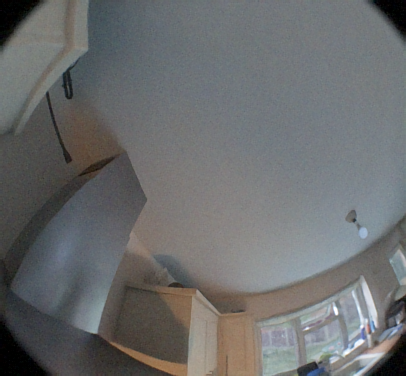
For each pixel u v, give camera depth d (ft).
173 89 1.076
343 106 0.971
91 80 0.922
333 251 2.775
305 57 0.780
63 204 0.594
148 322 1.141
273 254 2.490
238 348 2.185
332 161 1.369
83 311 0.426
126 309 1.273
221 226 1.993
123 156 1.332
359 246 3.021
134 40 0.755
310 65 0.818
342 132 1.145
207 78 1.021
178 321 1.171
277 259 2.632
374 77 0.551
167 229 2.073
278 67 0.902
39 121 0.616
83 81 0.905
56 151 0.901
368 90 0.719
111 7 0.402
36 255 0.295
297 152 1.355
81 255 0.628
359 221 2.101
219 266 2.727
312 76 0.881
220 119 1.227
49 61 0.180
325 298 3.247
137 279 1.917
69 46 0.189
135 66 0.921
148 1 0.471
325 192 1.636
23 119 0.319
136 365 0.298
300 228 2.054
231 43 0.818
